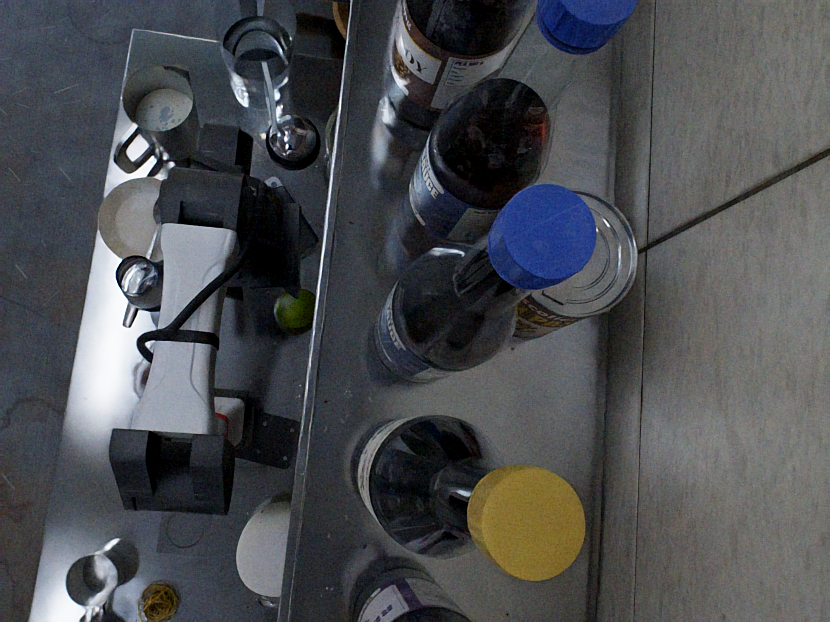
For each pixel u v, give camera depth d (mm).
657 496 432
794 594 307
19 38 1969
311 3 1475
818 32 335
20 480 1782
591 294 409
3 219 1883
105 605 968
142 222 1056
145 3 2027
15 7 1983
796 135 342
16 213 1889
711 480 378
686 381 415
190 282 613
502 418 494
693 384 407
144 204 1061
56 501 983
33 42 1972
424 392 491
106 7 2012
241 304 1056
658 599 417
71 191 1915
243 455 1010
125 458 569
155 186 1062
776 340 339
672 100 474
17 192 1899
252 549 906
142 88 1007
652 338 463
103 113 1960
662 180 475
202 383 594
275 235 816
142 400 584
